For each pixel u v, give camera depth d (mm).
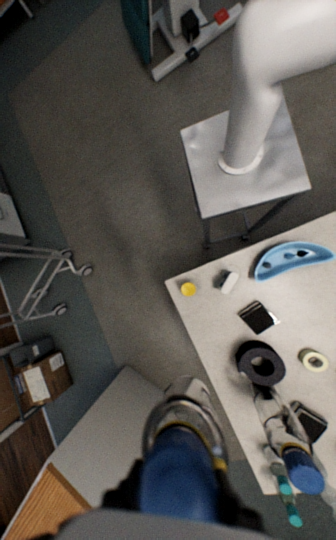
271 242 487
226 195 507
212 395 1293
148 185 1444
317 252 452
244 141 382
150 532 65
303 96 1141
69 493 698
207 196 523
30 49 1824
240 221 1245
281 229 1173
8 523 1881
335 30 206
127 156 1500
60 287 1698
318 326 456
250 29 217
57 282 1708
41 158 1774
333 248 448
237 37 231
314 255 457
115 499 92
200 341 541
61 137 1703
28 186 1823
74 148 1659
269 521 1184
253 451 497
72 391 1651
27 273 1821
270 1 201
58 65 1718
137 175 1473
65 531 65
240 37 227
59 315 1699
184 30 1252
